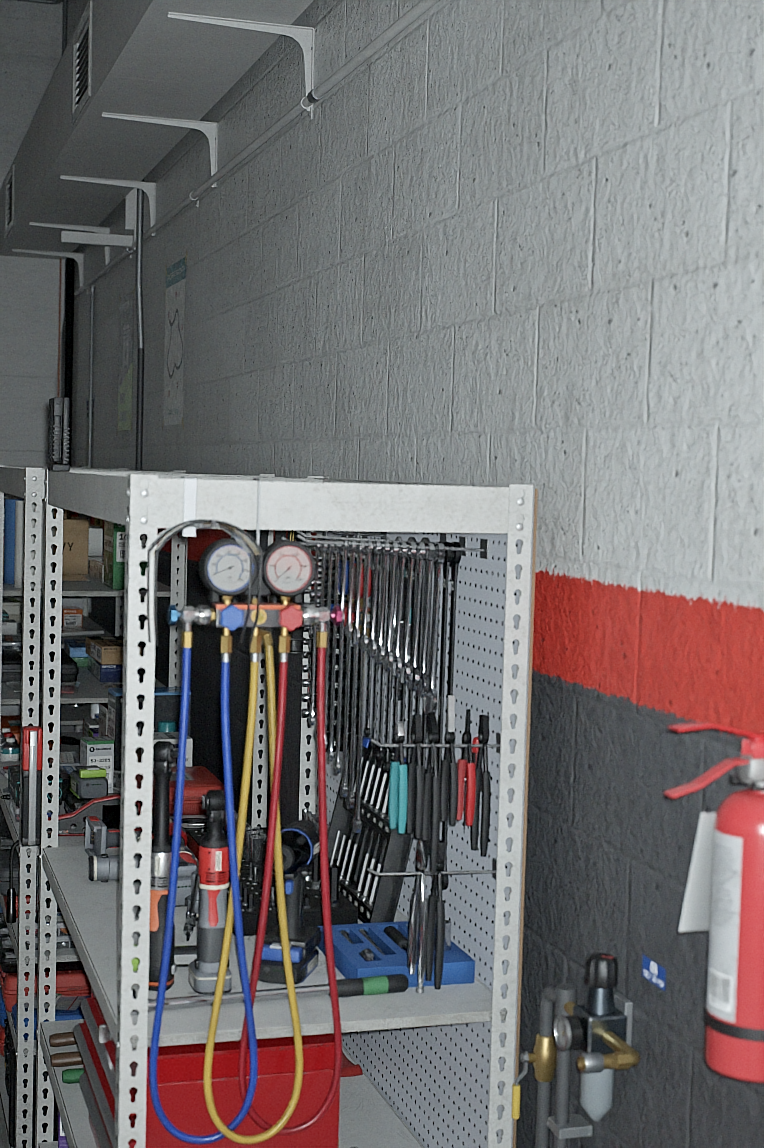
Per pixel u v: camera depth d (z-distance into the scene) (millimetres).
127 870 2354
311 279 4057
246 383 4758
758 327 1999
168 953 2372
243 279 4809
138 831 3482
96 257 8034
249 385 4720
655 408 2261
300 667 4128
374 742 2554
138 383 6459
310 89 4065
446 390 3090
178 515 2343
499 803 2514
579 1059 2193
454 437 3045
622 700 2353
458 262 3032
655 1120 2243
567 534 2545
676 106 2209
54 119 5980
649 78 2287
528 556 2500
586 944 2464
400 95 3378
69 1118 3035
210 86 4701
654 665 2257
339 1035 2456
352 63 3628
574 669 2515
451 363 3064
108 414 7572
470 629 2759
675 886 2193
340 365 3797
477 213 2938
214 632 5174
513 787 2519
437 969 2580
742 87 2041
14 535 5441
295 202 4219
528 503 2495
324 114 3952
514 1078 2553
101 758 4463
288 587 2382
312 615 2390
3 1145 4445
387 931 2837
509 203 2790
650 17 2286
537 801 2650
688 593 2165
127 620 2336
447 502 2459
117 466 7276
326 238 3924
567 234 2555
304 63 4057
